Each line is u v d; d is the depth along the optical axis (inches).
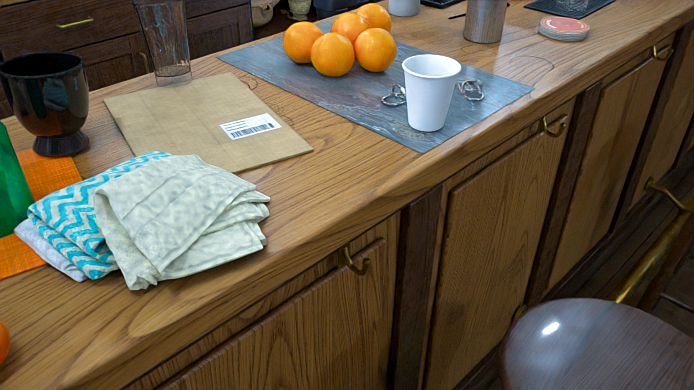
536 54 41.96
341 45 36.62
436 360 52.01
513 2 52.25
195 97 35.29
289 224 25.33
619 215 80.44
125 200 22.02
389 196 27.96
